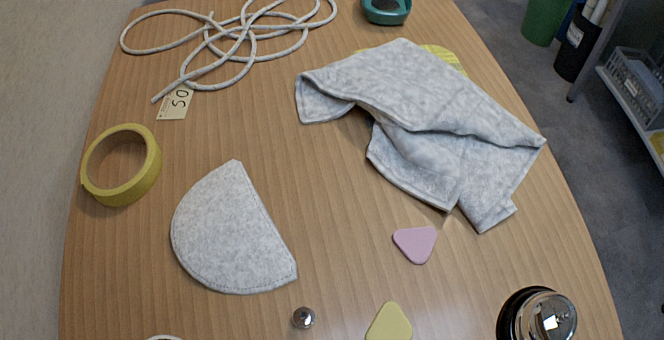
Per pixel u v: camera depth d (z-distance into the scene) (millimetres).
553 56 1933
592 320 276
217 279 299
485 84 450
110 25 503
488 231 336
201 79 449
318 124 407
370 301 301
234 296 301
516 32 2045
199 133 400
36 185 297
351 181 367
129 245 323
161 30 518
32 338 232
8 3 234
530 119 419
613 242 1250
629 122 1655
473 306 295
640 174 1450
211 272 300
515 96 440
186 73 457
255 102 425
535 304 259
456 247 327
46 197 314
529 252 322
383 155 374
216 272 300
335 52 477
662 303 1059
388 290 306
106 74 464
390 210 349
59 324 269
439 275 313
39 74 309
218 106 422
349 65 428
